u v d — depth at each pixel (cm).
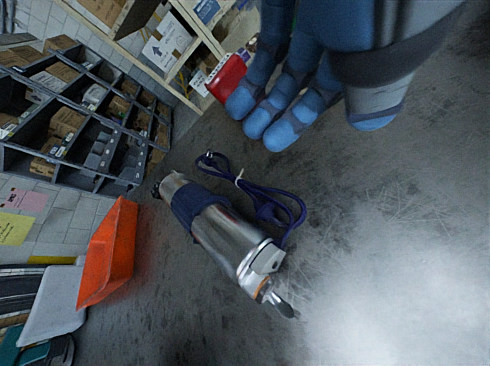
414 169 9.4
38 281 166.3
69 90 181.0
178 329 17.0
